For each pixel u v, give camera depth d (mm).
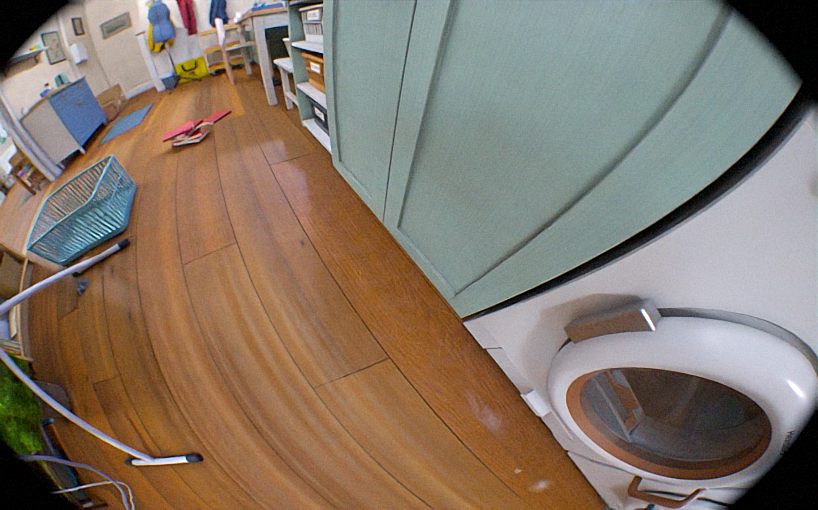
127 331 487
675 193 101
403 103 292
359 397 510
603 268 209
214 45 1485
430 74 217
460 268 441
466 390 537
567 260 221
